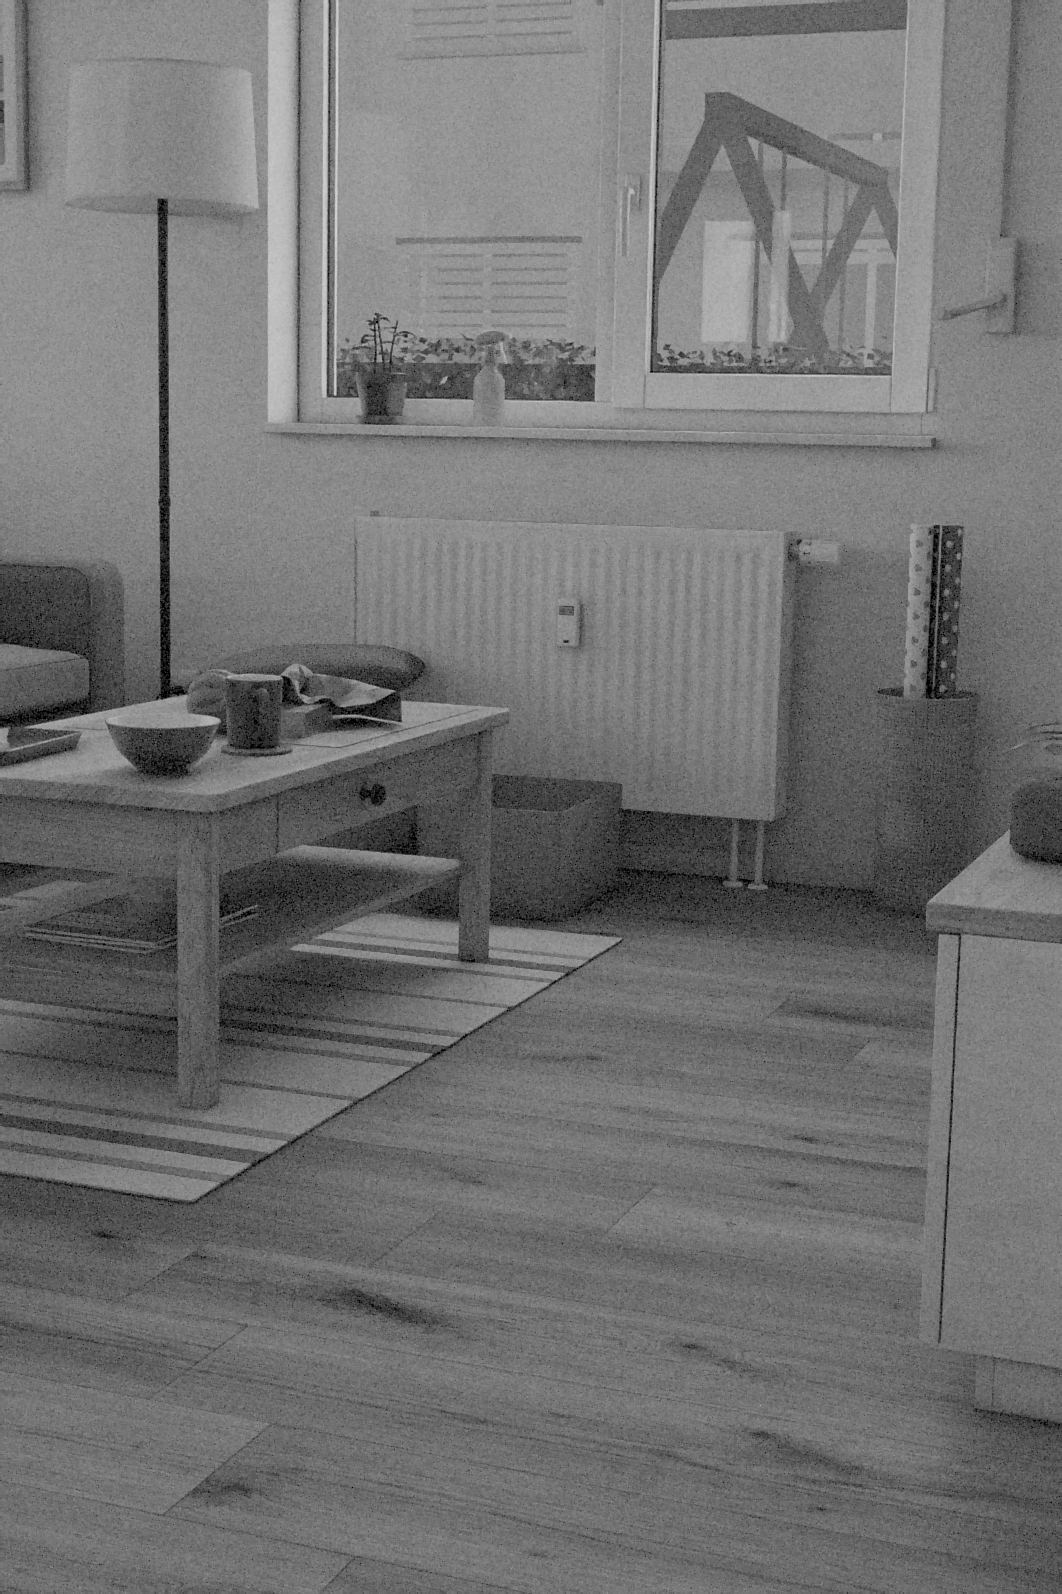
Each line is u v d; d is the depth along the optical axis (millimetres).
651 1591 1759
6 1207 2581
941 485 4304
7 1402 2072
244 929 3225
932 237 4359
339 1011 3443
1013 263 4169
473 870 3756
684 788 4446
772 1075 3169
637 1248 2492
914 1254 2491
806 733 4466
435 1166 2753
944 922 2026
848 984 3698
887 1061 3251
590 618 4463
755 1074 3173
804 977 3740
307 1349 2204
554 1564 1798
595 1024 3420
